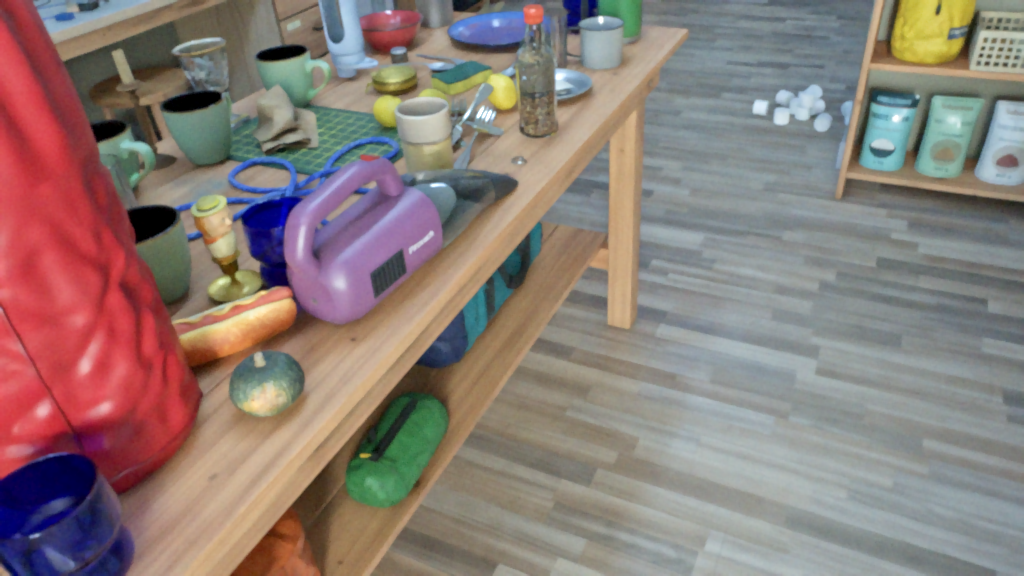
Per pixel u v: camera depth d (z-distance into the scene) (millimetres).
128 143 1139
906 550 1444
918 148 2566
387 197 911
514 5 4740
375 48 1695
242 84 3081
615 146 1753
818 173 2688
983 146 2475
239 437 738
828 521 1507
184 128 1194
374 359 821
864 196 2536
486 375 1546
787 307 2074
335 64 1547
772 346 1946
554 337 2032
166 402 695
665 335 2009
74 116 582
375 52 1698
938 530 1475
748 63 3634
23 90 539
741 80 3461
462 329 1507
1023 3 2225
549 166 1176
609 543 1496
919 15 2163
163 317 694
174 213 925
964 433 1670
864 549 1451
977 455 1619
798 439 1685
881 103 2394
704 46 3876
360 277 829
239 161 1262
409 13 1750
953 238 2297
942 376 1819
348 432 871
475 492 1621
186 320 813
